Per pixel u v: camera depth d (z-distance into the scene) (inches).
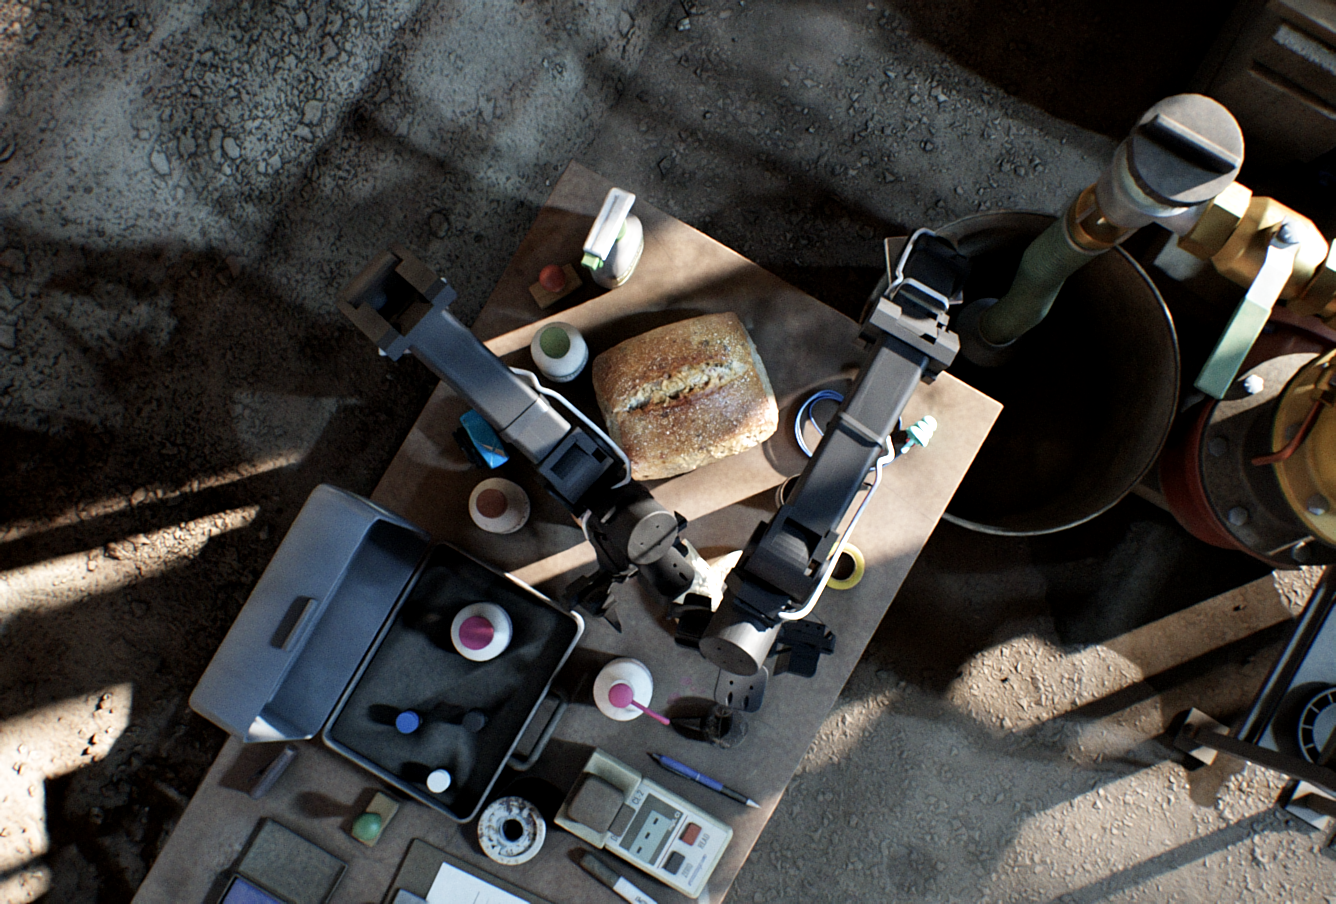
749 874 100.91
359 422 99.38
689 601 62.83
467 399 57.47
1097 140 104.05
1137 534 102.34
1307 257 59.33
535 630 70.60
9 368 79.78
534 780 71.65
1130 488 89.81
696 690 71.91
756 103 104.18
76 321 81.07
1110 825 101.16
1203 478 85.17
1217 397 57.04
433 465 72.58
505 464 72.58
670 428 68.96
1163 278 98.42
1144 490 99.39
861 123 104.13
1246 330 57.14
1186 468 90.48
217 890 71.32
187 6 75.96
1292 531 84.45
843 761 101.37
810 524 55.22
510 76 96.98
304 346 94.53
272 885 71.22
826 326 73.00
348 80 87.49
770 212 103.72
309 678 69.56
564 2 97.72
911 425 72.71
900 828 101.11
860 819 101.13
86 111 74.88
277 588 62.32
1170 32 104.50
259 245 88.27
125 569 91.81
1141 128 56.17
